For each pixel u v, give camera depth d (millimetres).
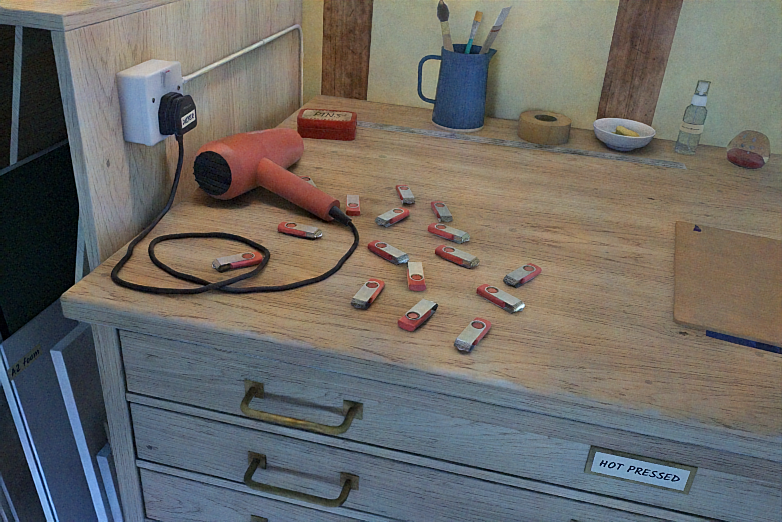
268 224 901
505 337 710
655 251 904
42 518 1274
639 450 670
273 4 1233
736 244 927
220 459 813
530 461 707
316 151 1148
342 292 766
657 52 1259
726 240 936
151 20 869
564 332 725
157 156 936
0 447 1162
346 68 1405
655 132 1240
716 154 1265
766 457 617
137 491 874
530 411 681
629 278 836
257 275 787
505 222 953
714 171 1185
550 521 738
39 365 1066
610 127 1301
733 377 675
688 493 678
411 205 982
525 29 1300
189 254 819
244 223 899
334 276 796
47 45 1031
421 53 1365
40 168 1033
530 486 723
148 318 711
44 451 1097
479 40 1328
